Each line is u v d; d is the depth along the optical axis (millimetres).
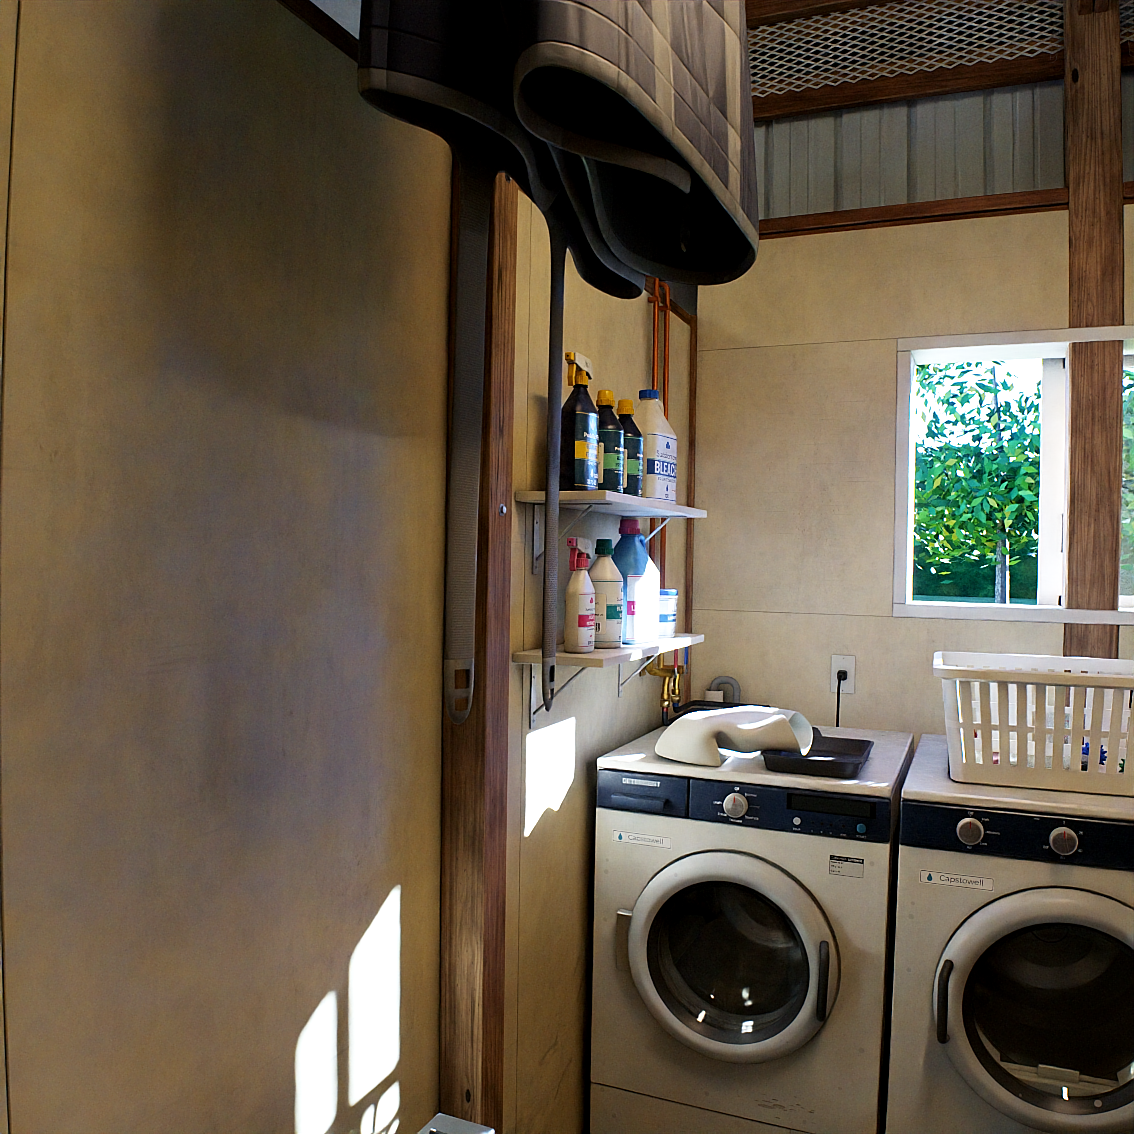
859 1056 2078
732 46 1175
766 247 2989
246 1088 1265
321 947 1413
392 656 1573
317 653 1394
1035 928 1904
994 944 1927
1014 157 2858
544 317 2077
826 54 3140
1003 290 2712
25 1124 956
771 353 2986
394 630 1577
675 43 1006
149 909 1112
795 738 2229
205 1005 1196
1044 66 2745
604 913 2321
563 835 2235
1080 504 2637
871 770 2219
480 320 1045
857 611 2887
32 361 957
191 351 1156
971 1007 1961
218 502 1205
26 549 958
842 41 2977
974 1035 1952
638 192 1306
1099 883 1886
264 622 1289
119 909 1071
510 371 1738
